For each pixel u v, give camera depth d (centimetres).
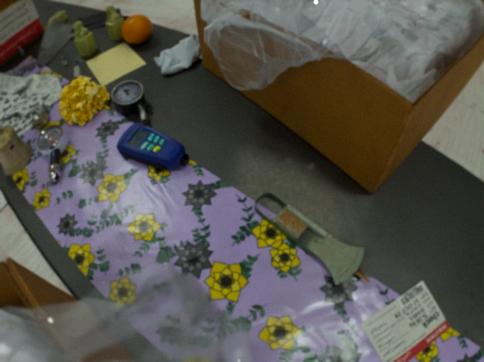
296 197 42.2
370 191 41.3
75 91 50.6
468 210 39.2
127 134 46.2
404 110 29.0
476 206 39.4
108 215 42.0
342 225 39.6
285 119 47.8
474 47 35.7
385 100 30.3
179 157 44.0
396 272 35.6
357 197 41.7
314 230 37.6
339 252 36.5
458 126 48.2
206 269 37.5
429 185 42.0
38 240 40.4
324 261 36.0
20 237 40.7
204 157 46.5
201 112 51.6
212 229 40.3
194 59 58.3
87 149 48.9
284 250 38.3
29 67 64.1
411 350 30.0
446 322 31.1
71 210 42.8
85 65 63.1
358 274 35.0
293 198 42.1
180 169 45.5
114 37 66.8
